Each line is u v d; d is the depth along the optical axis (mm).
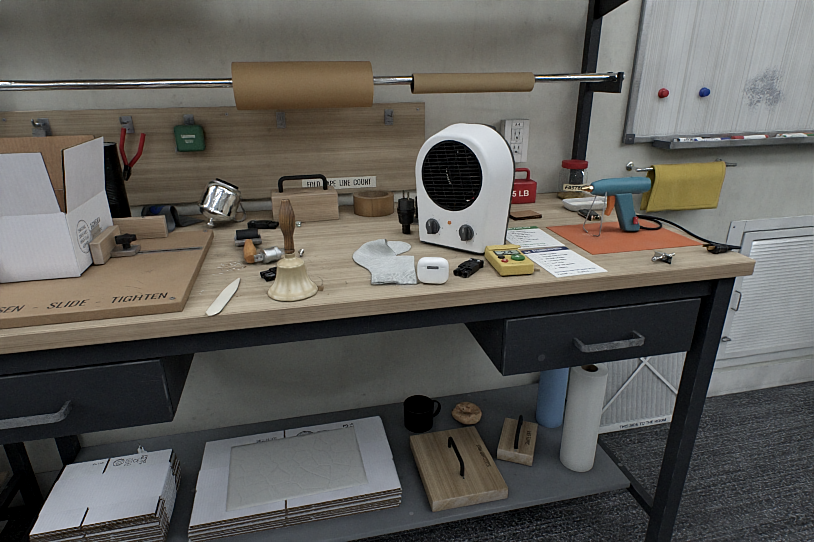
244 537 1192
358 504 1239
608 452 1471
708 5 1431
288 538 1188
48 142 997
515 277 912
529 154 1492
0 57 1138
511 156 992
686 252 1028
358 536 1201
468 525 1449
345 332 877
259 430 1549
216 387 1543
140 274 895
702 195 1582
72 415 824
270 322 808
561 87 1440
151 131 1242
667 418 1854
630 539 1401
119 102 1219
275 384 1583
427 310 896
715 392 2013
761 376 2038
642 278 936
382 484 1265
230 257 1027
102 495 1184
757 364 2015
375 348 1614
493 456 1434
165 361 855
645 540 1305
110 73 1194
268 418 1621
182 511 1265
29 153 787
